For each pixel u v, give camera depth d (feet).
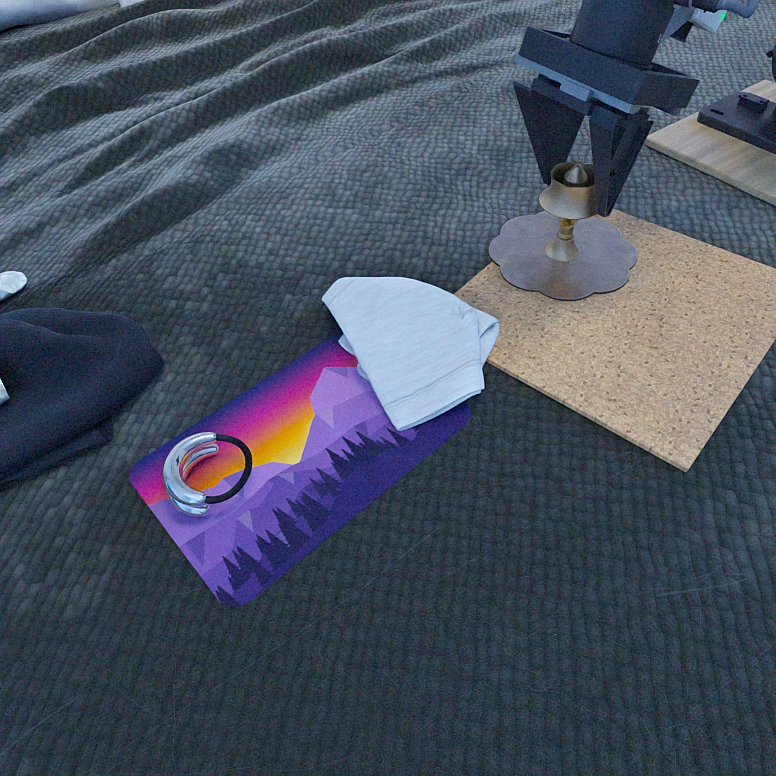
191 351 1.582
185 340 1.610
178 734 0.999
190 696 1.036
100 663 1.078
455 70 2.607
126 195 2.108
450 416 1.390
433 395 1.392
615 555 1.156
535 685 1.017
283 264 1.800
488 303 1.617
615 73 1.235
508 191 1.989
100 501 1.299
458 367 1.404
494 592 1.123
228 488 1.297
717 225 1.809
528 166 2.082
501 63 2.642
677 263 1.681
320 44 2.638
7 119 2.553
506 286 1.658
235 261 1.821
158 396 1.486
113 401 1.413
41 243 1.954
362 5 3.119
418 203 1.969
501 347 1.509
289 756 0.970
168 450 1.371
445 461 1.318
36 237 1.975
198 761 0.973
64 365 1.460
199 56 2.724
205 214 2.001
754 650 1.033
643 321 1.541
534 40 1.355
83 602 1.155
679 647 1.044
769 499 1.215
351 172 2.113
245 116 2.453
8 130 2.348
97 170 2.213
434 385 1.405
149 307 1.705
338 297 1.591
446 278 1.718
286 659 1.068
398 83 2.557
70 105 2.476
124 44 2.958
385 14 3.097
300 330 1.612
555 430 1.356
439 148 2.187
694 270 1.658
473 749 0.961
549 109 1.465
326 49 2.646
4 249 1.929
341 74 2.694
